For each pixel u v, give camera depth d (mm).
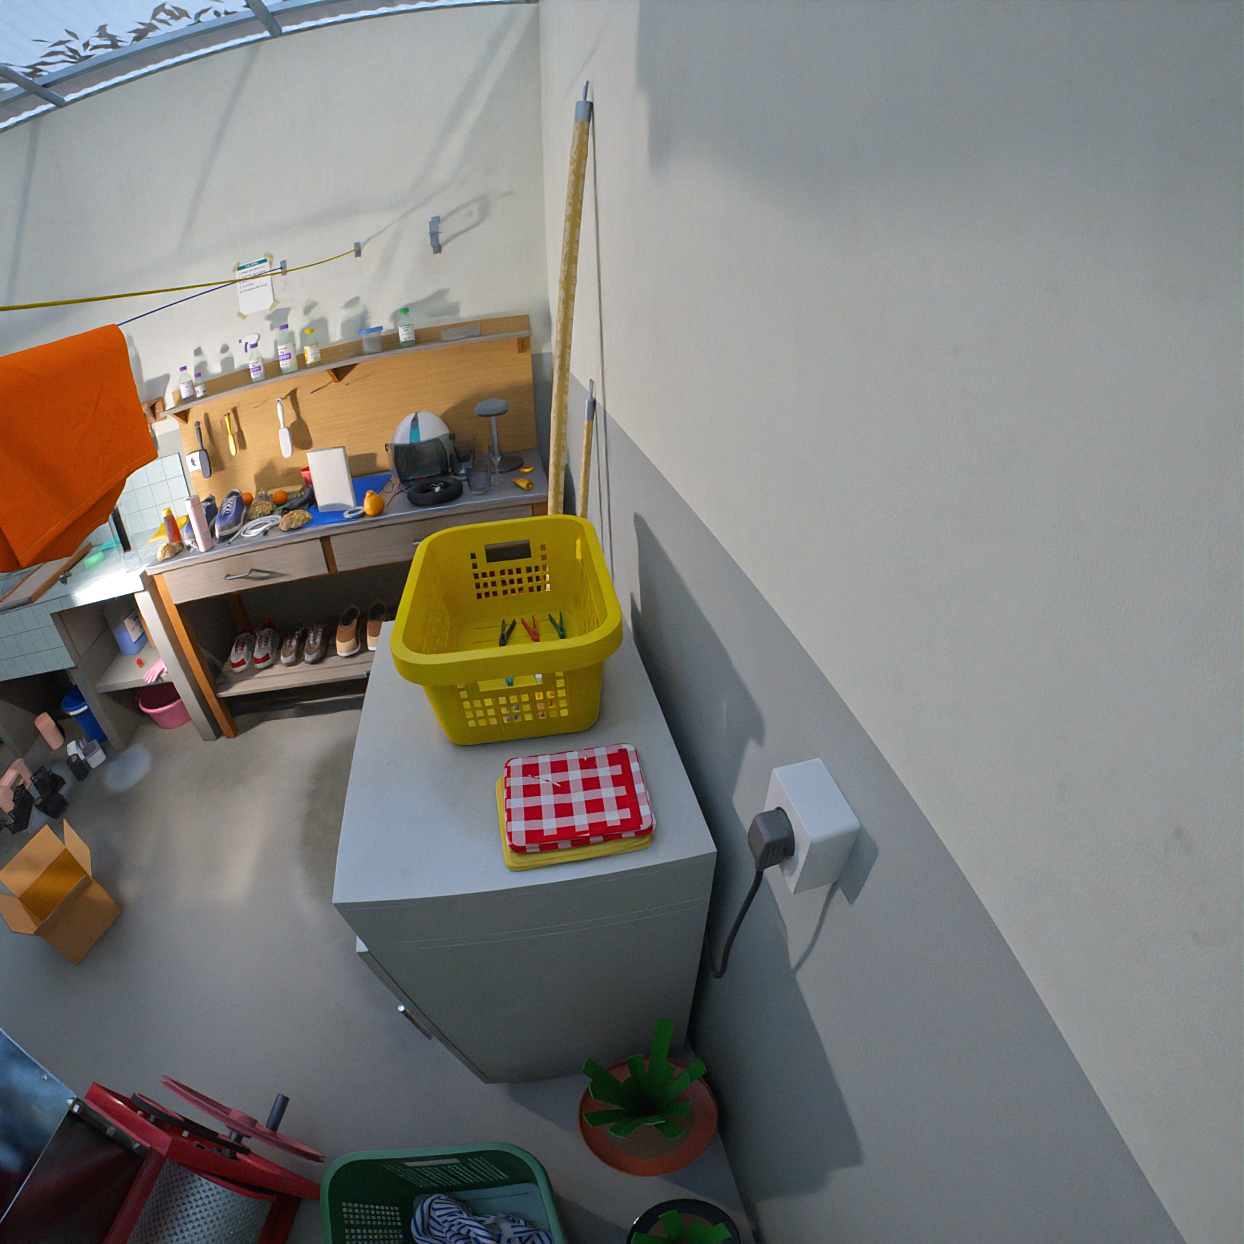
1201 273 89
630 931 690
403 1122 939
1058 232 134
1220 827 110
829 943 419
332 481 1725
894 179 207
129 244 1318
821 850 367
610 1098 665
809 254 305
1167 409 117
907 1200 263
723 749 661
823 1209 410
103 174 1121
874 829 345
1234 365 89
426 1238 653
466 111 1446
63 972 1030
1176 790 129
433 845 631
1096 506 157
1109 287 123
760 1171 651
